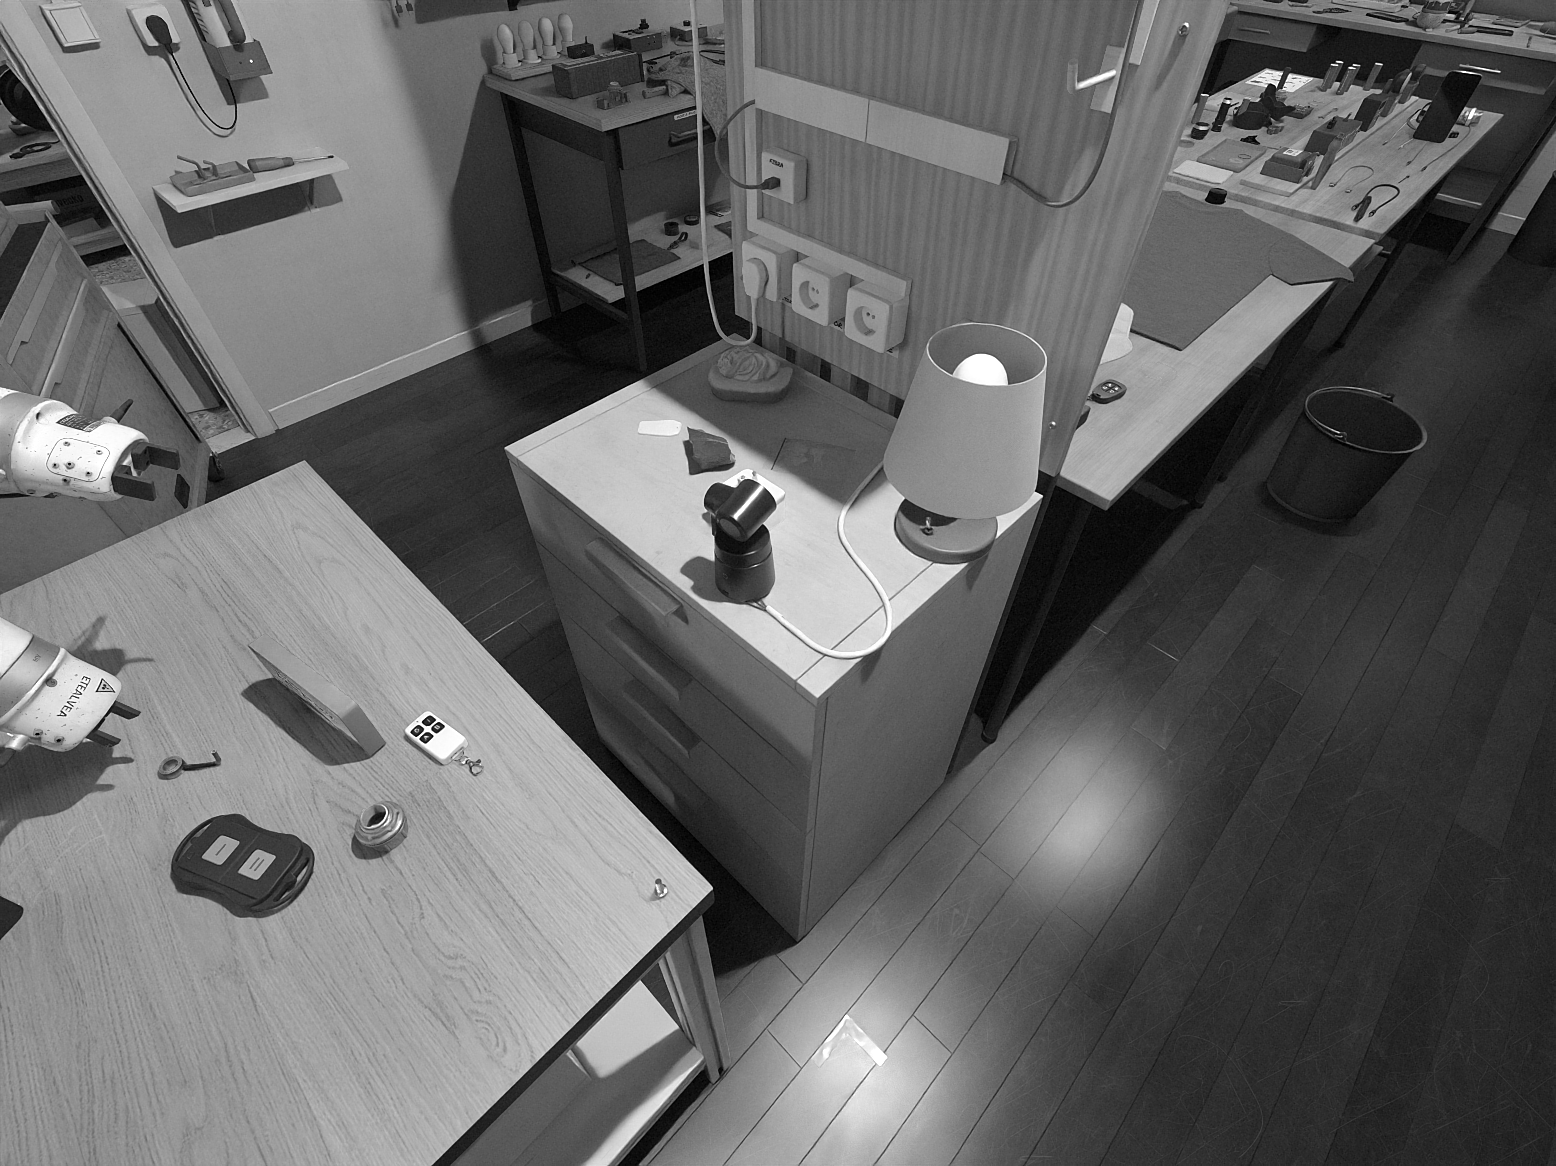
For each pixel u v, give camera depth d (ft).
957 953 4.429
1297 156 5.923
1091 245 2.543
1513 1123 3.897
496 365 8.688
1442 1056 4.098
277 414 7.731
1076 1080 4.006
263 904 2.071
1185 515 7.056
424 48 7.016
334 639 2.754
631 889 2.154
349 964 2.012
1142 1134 3.850
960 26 2.467
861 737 3.139
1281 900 4.656
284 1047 1.881
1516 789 5.182
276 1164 1.725
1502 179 9.957
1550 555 6.743
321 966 2.008
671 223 9.551
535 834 2.261
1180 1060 4.073
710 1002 2.966
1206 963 4.406
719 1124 3.861
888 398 3.593
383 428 7.848
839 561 2.950
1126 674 5.808
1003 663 5.868
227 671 2.653
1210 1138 3.842
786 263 3.492
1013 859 4.814
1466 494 7.304
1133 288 4.779
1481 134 6.946
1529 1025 4.204
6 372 4.453
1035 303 2.799
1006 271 2.813
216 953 2.027
